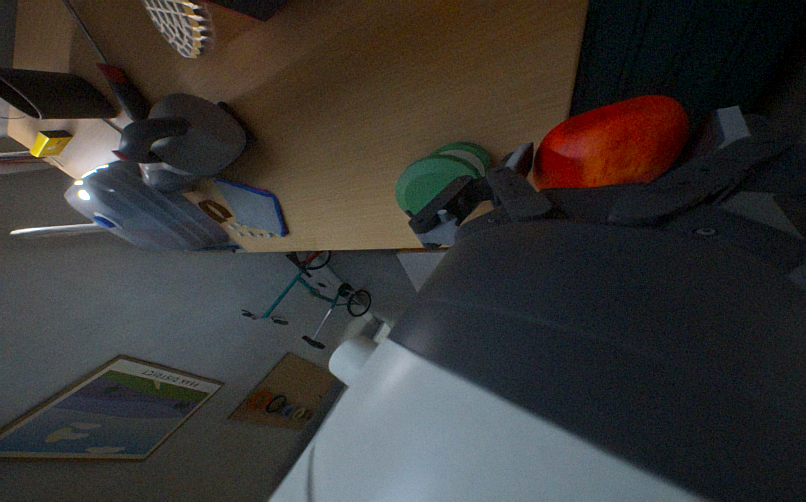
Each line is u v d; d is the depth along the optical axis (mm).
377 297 2586
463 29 193
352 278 2396
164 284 1241
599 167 102
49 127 526
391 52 220
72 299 980
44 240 919
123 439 1103
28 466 892
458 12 186
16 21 348
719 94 505
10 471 860
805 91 445
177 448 1295
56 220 943
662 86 520
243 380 1616
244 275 1617
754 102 538
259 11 197
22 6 305
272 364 1815
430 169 180
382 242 470
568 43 181
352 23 212
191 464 1354
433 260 518
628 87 540
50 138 500
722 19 432
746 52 452
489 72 209
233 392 1558
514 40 189
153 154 324
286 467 1937
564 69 193
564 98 207
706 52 467
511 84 211
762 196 519
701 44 461
